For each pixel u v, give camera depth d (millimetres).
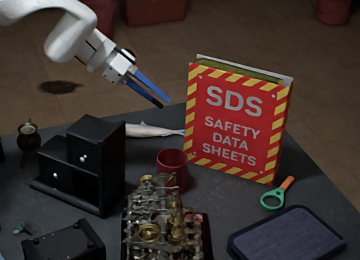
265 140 1548
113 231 1451
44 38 3940
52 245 1226
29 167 1631
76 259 1207
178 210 1245
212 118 1577
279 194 1593
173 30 4117
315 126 3254
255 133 1549
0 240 1400
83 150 1424
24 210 1491
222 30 4157
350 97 3524
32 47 3831
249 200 1569
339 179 2890
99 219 1482
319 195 1596
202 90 1543
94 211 1487
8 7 1215
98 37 1394
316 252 1385
